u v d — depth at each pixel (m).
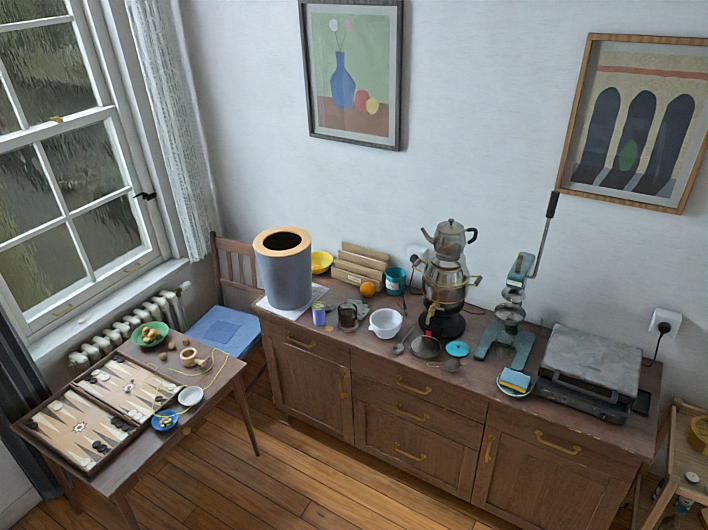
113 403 2.013
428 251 2.145
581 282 1.848
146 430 1.905
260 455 2.550
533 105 1.617
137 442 1.860
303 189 2.342
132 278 2.600
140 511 2.319
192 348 2.204
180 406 1.999
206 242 2.906
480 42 1.603
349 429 2.352
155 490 2.407
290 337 2.214
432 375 1.828
